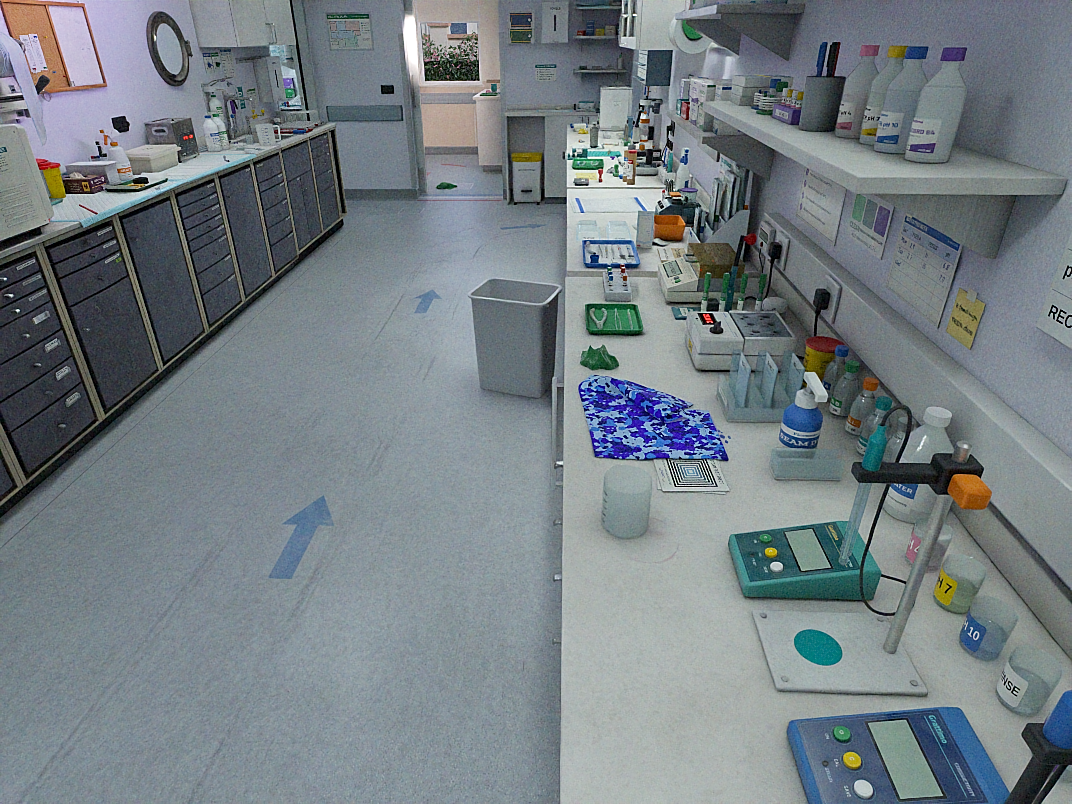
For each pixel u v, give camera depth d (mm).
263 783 1589
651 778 673
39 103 2969
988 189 837
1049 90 863
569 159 4007
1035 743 415
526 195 7030
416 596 2119
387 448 2884
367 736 1695
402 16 6512
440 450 2866
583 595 894
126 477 2711
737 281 1810
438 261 5275
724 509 1053
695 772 678
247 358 3711
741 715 734
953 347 1070
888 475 668
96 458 2837
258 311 4350
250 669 1878
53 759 1645
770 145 1203
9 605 2098
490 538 2361
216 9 4502
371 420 3096
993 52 978
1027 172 856
